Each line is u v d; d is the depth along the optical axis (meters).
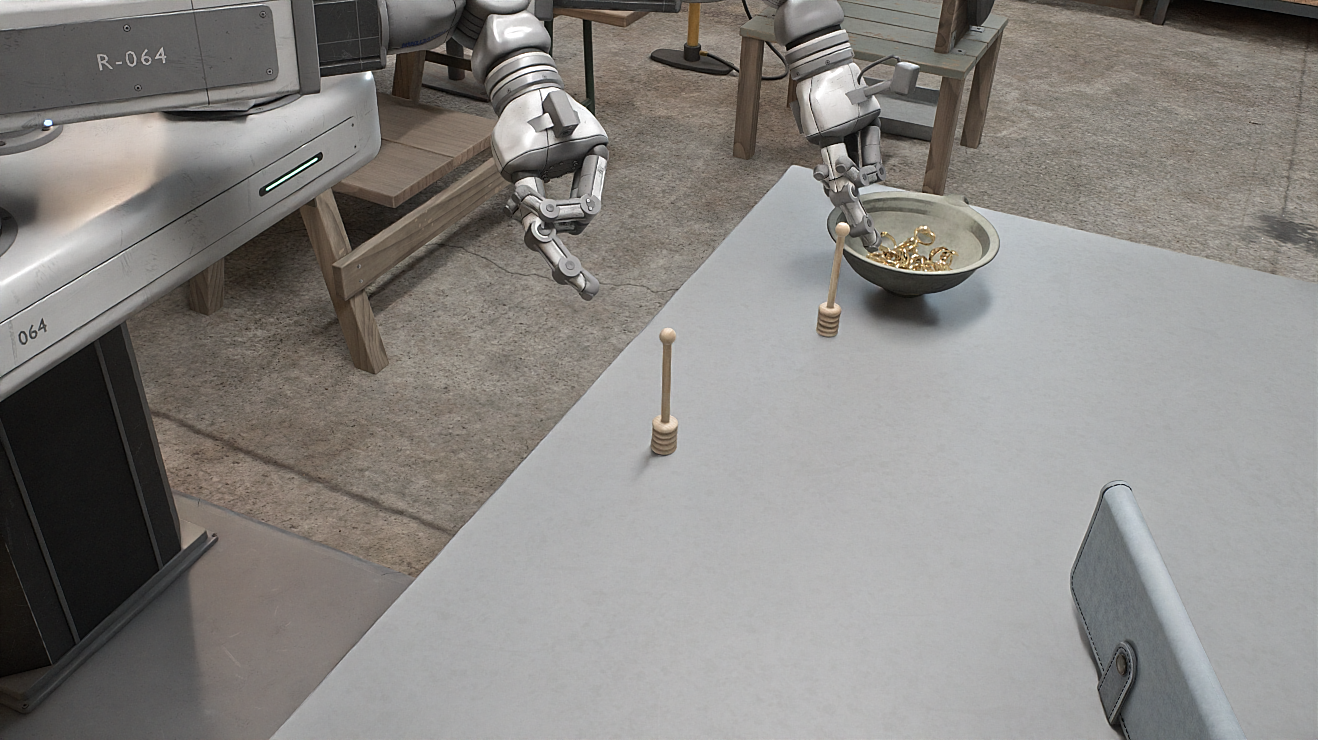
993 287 1.142
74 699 1.245
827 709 0.720
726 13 3.947
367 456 1.995
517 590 0.793
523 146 0.906
